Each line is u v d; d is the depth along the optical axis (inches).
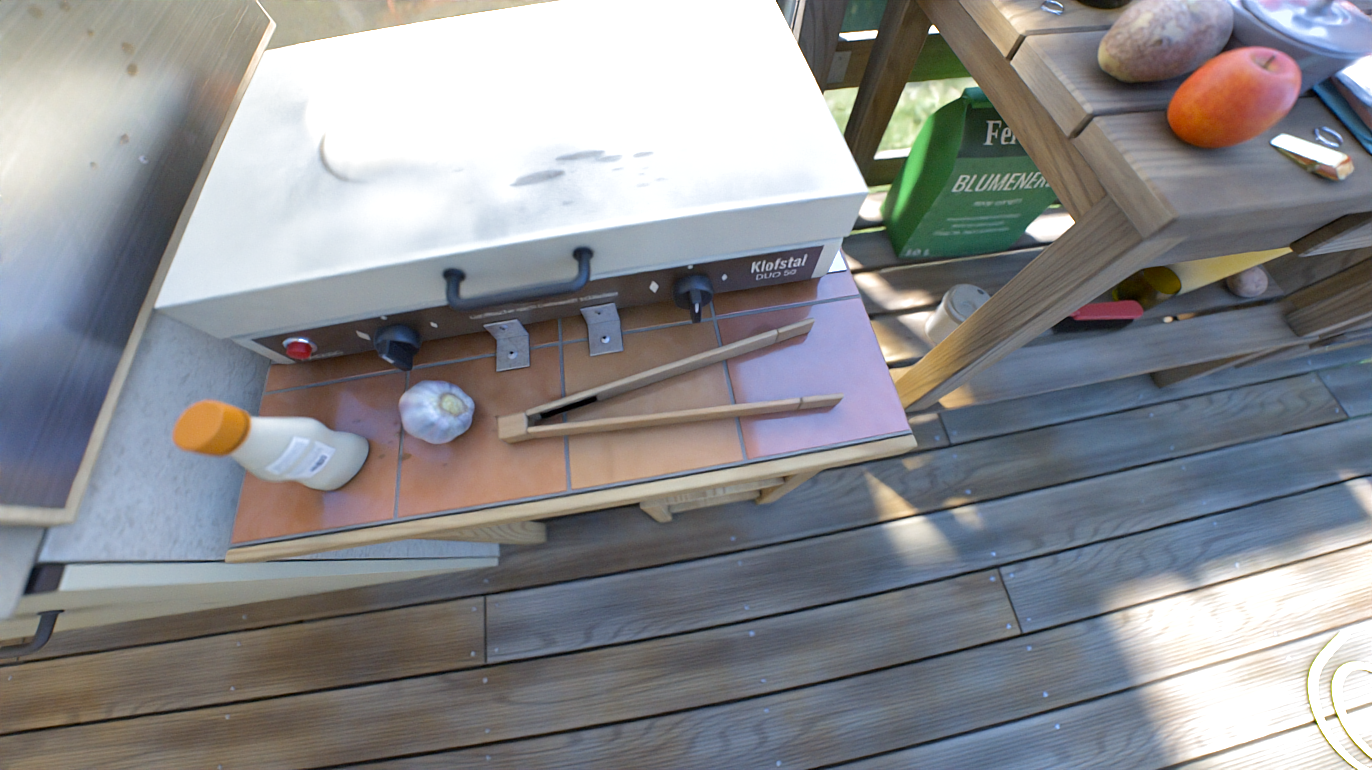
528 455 14.46
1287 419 42.37
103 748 33.29
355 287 12.18
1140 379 44.58
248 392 16.11
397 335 13.76
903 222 34.35
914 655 35.31
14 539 9.36
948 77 30.50
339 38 16.32
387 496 13.99
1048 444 42.08
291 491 14.10
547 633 36.62
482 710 34.41
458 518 13.68
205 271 11.76
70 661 35.87
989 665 34.77
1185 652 34.51
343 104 14.57
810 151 12.95
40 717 34.13
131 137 12.48
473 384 15.53
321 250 11.92
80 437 10.40
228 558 13.26
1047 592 36.80
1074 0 15.06
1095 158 12.70
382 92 14.75
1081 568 37.46
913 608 36.73
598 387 14.45
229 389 15.37
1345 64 10.94
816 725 33.54
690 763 32.75
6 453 9.03
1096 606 36.20
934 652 35.34
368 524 13.68
